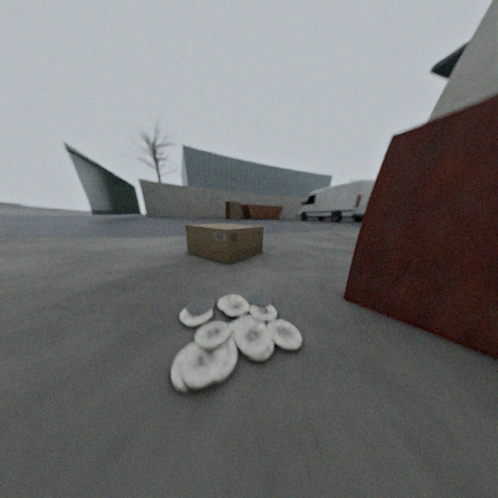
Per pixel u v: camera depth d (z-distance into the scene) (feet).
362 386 1.120
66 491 0.808
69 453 0.889
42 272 2.909
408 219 1.618
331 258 4.161
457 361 1.427
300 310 1.831
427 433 0.987
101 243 5.223
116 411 0.986
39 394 1.127
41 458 0.897
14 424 1.023
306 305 1.938
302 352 1.297
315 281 2.656
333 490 0.779
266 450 0.836
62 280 2.594
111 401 1.030
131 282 2.482
